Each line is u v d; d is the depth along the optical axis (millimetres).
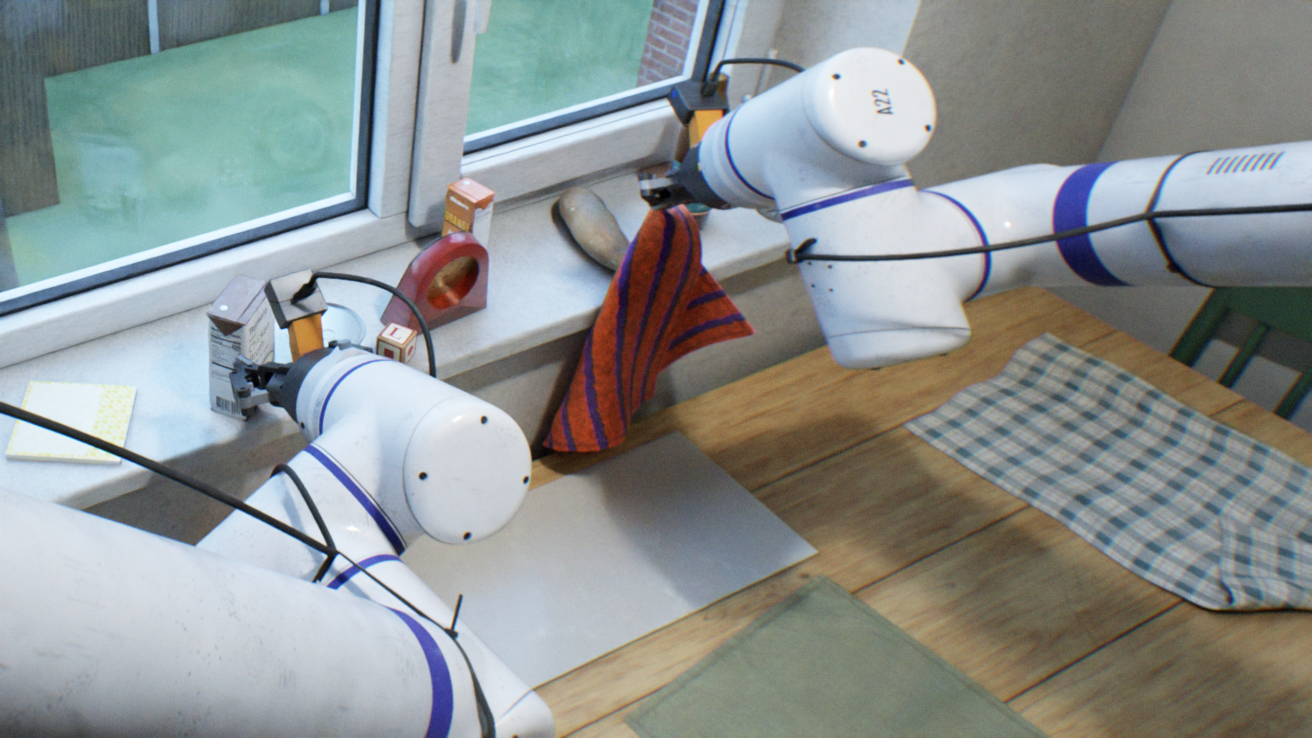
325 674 515
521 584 1263
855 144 866
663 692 1148
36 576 385
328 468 779
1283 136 1477
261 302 1123
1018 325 1593
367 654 552
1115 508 1316
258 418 1172
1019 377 1504
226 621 466
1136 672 1144
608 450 1429
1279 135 1480
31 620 377
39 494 1098
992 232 897
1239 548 1260
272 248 1341
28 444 1147
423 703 585
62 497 1096
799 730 1108
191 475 1215
